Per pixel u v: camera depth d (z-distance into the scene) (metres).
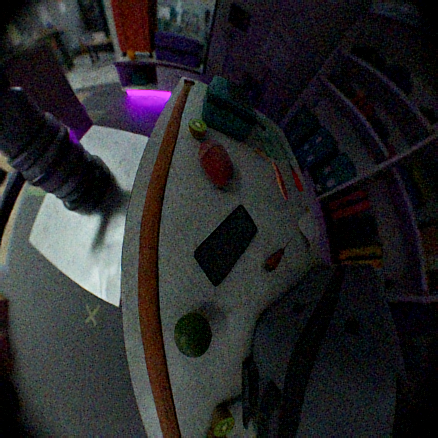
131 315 0.092
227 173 0.163
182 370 0.091
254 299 0.168
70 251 0.128
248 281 0.174
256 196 0.239
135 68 0.677
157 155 0.169
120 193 0.241
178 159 0.186
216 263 0.153
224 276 0.151
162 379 0.073
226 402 0.086
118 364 0.251
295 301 0.146
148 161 0.160
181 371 0.090
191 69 0.711
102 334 0.272
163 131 0.190
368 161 0.428
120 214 0.229
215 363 0.111
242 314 0.152
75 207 0.136
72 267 0.123
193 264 0.148
